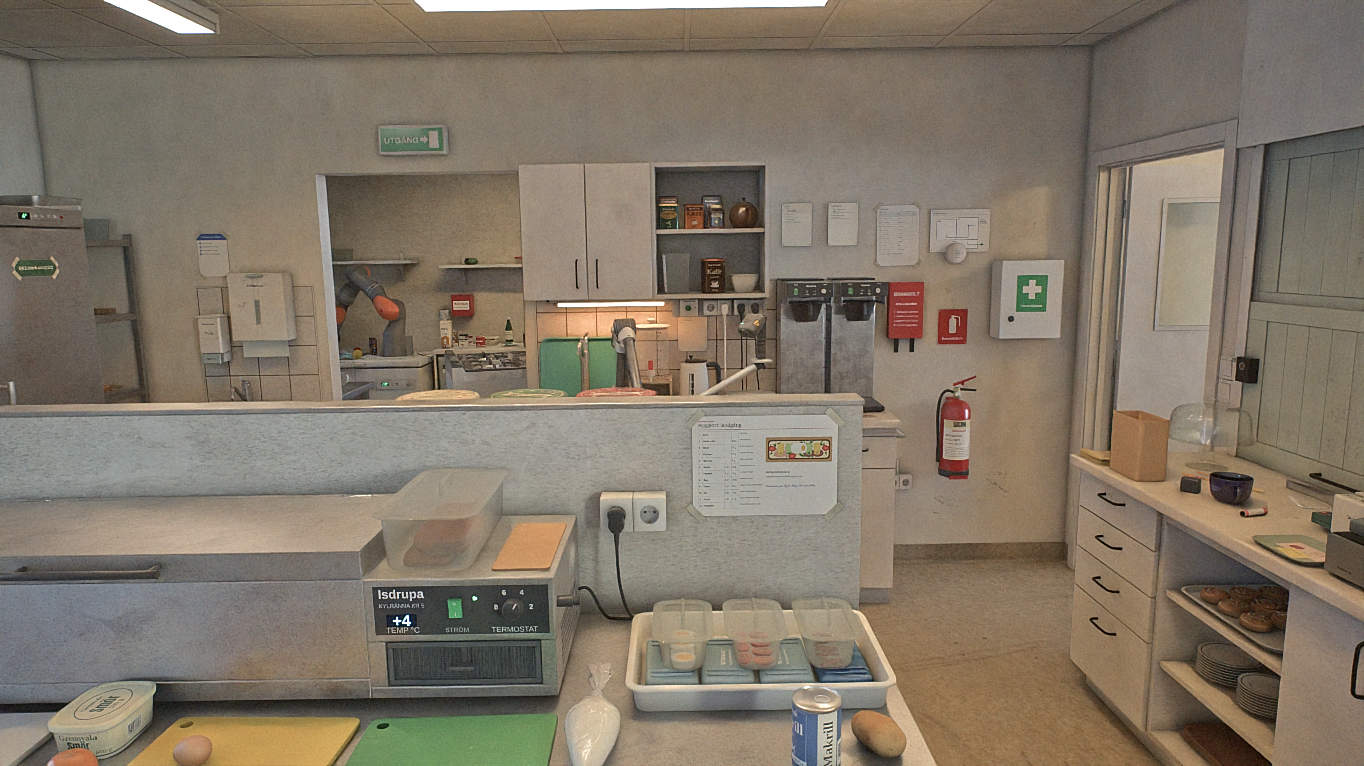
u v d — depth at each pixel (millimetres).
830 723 1204
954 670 3344
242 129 4142
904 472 4424
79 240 3468
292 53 4026
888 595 3986
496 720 1362
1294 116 2615
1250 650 2241
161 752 1286
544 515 1724
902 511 4457
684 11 3409
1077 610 3146
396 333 6620
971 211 4213
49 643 1411
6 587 1396
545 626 1410
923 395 4362
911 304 4236
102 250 4229
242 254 4235
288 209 4202
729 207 4194
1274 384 2817
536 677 1426
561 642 1476
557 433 1728
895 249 4242
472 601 1403
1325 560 1940
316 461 1735
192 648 1414
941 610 3897
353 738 1338
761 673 1467
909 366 4338
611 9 3366
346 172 4176
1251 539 2176
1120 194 4058
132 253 4211
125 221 4207
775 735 1330
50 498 1745
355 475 1740
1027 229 4233
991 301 4276
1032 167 4187
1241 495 2407
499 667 1425
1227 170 3090
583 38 3819
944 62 4108
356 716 1401
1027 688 3201
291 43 3832
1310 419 2658
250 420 1721
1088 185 4162
